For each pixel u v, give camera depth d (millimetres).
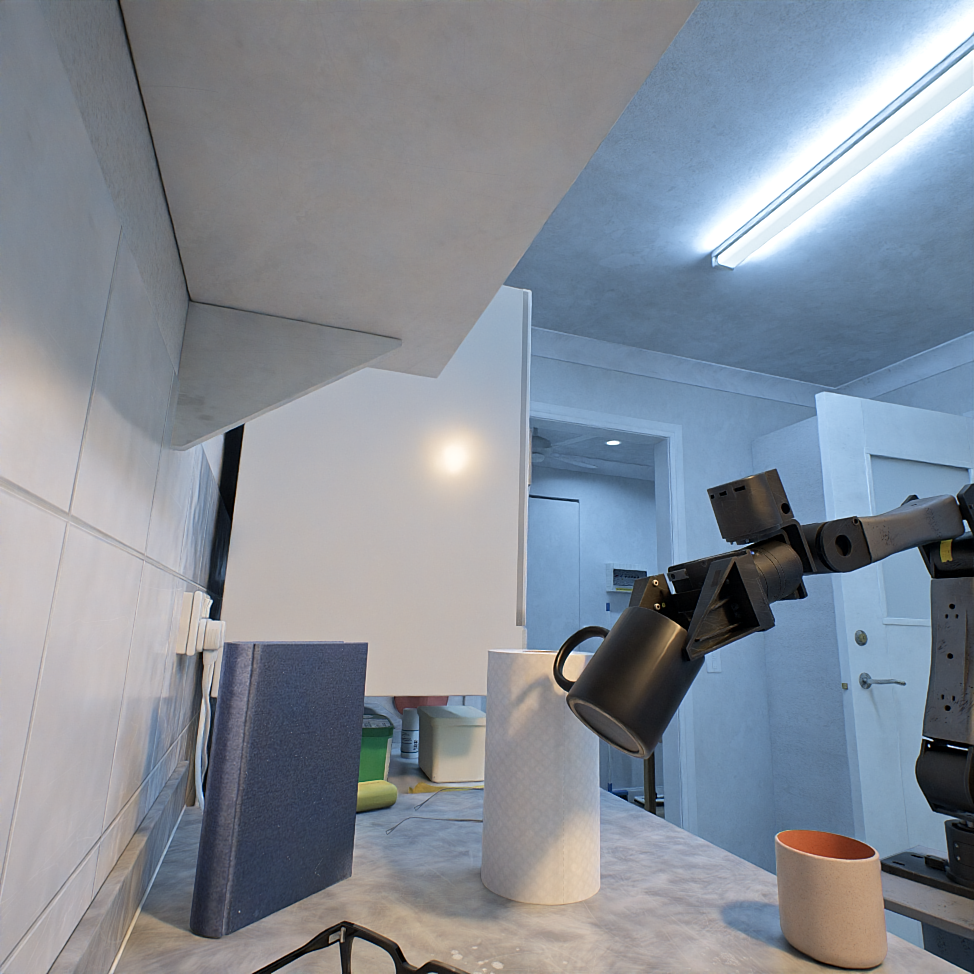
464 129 364
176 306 516
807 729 2551
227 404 562
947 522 721
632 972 473
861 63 1397
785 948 516
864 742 2019
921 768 705
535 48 312
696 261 2158
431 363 690
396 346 630
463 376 1168
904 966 493
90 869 417
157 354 451
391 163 393
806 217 1915
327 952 488
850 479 2232
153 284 429
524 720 624
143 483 450
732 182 1776
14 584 243
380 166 396
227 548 1312
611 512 4713
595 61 318
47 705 297
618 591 4521
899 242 2021
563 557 4497
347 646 658
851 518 669
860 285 2273
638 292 2366
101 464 342
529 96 340
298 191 421
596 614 4499
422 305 566
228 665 555
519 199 422
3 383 216
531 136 368
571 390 2764
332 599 1008
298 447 1038
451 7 293
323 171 402
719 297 2383
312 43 313
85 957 371
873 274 2202
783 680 2694
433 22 300
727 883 648
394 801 879
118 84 311
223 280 534
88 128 278
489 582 1105
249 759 541
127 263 350
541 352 2736
